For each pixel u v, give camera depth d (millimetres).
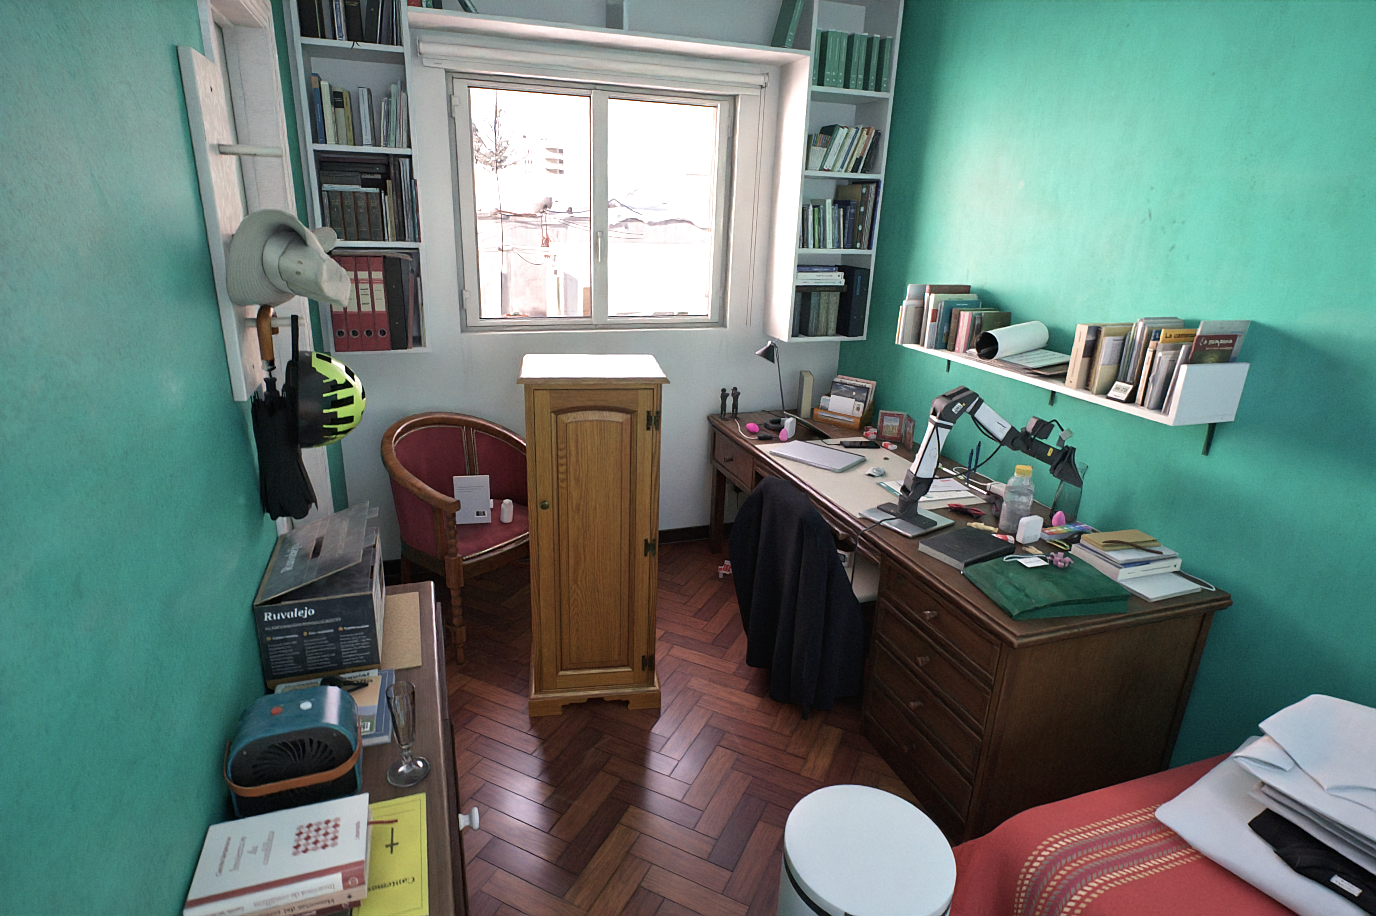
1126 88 2245
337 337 2798
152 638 978
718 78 3212
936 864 1308
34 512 714
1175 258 2139
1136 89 2215
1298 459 1874
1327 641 1843
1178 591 2008
